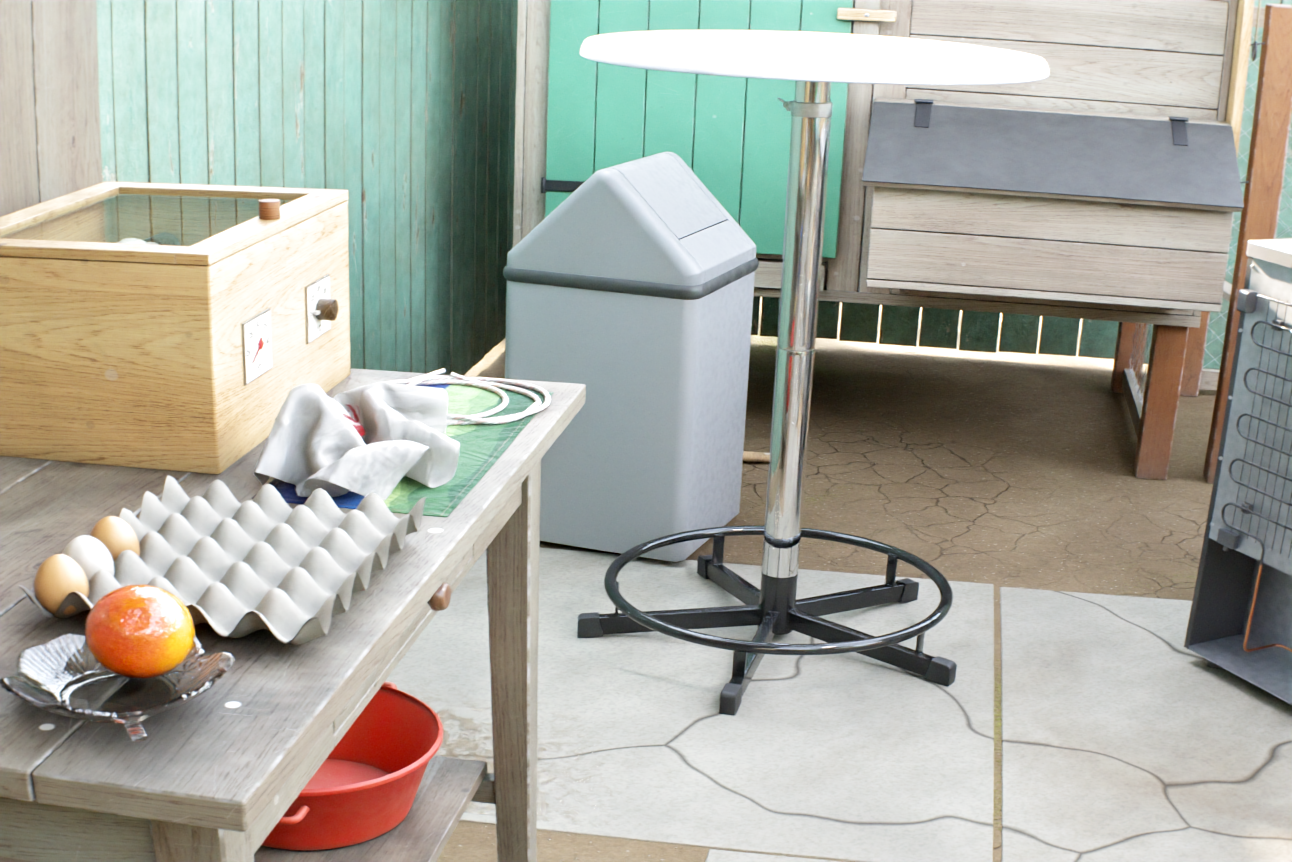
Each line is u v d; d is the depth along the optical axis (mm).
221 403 1721
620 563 3105
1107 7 3617
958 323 5009
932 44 2859
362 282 3714
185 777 1135
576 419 3357
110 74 2458
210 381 1697
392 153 3805
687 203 3342
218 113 2860
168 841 1193
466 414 1955
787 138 3816
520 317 3328
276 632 1324
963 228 3529
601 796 2516
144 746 1175
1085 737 2728
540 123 3914
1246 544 2836
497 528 1946
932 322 5020
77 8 2027
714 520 3526
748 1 3718
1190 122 3610
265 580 1445
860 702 2840
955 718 2789
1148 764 2640
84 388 1723
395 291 3947
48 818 1217
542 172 3955
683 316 3210
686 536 3254
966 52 2721
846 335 5078
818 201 2768
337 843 2000
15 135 1927
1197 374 4689
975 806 2508
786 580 3012
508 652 2132
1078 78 3684
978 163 3513
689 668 2952
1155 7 3600
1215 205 3386
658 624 2850
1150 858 2365
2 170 1910
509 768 2198
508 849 2249
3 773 1134
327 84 3349
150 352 1696
